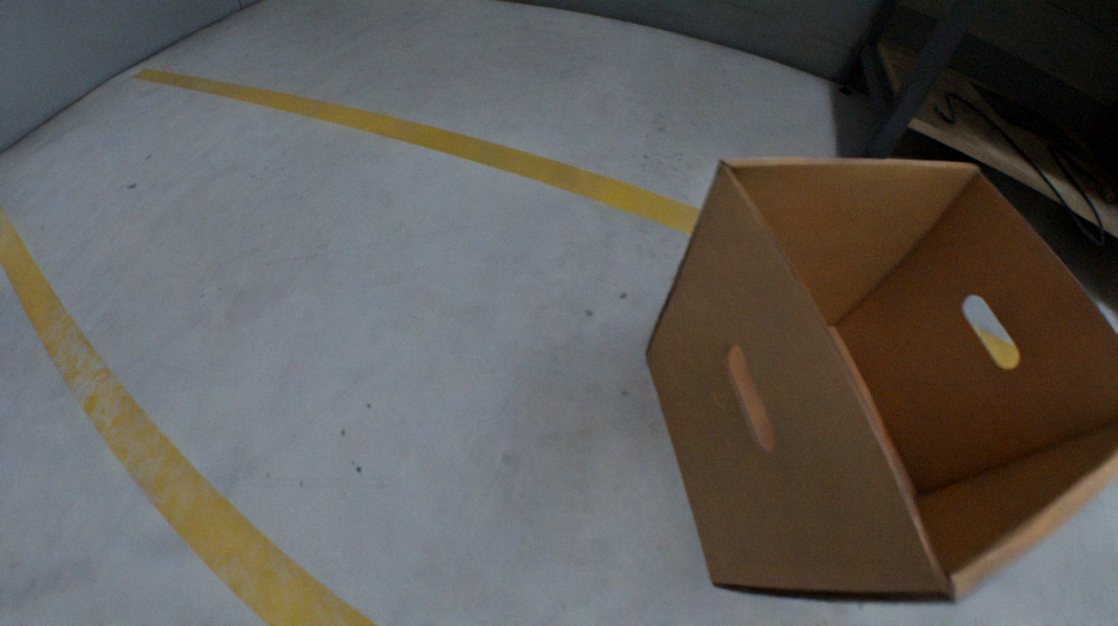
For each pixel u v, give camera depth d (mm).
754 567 312
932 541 194
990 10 802
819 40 1136
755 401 538
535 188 778
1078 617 337
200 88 1104
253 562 390
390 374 545
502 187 777
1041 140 735
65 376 494
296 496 441
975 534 170
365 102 980
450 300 621
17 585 307
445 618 381
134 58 1336
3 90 900
